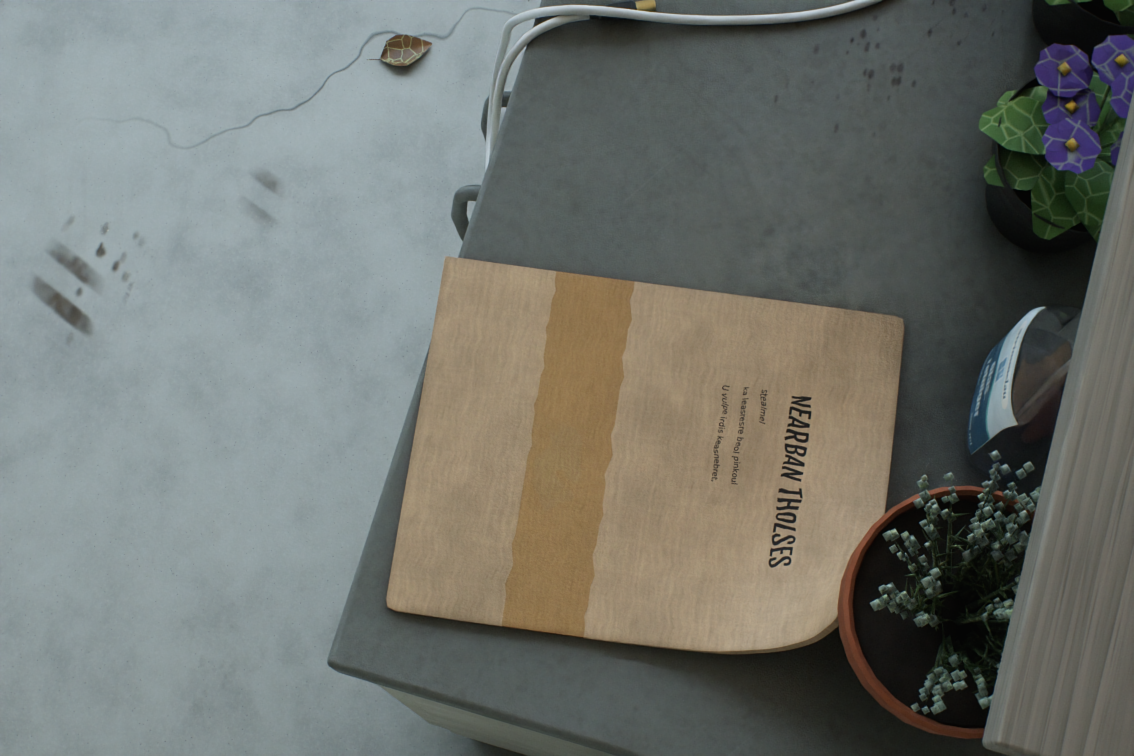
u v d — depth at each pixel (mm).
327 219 1986
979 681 795
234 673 1863
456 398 1008
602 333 1018
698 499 995
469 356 1014
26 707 1852
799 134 1054
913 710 803
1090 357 545
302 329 1954
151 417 1929
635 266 1033
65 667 1862
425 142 2009
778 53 1066
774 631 956
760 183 1046
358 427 1928
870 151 1052
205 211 1986
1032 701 520
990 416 940
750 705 972
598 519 992
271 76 2027
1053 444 551
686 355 1015
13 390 1934
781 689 975
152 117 2013
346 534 1900
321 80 2026
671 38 1068
